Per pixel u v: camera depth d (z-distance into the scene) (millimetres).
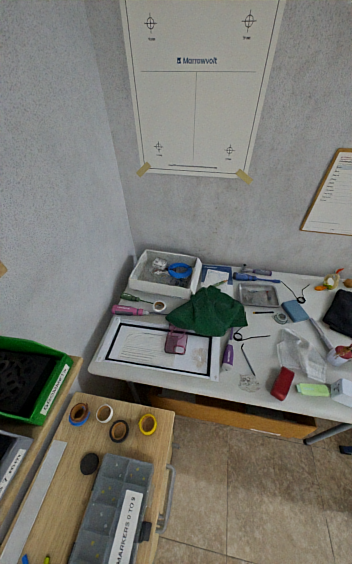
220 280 981
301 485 1031
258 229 942
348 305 848
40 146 477
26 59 419
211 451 1121
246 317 851
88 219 696
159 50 592
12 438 319
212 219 946
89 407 661
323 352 747
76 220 636
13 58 394
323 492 1014
